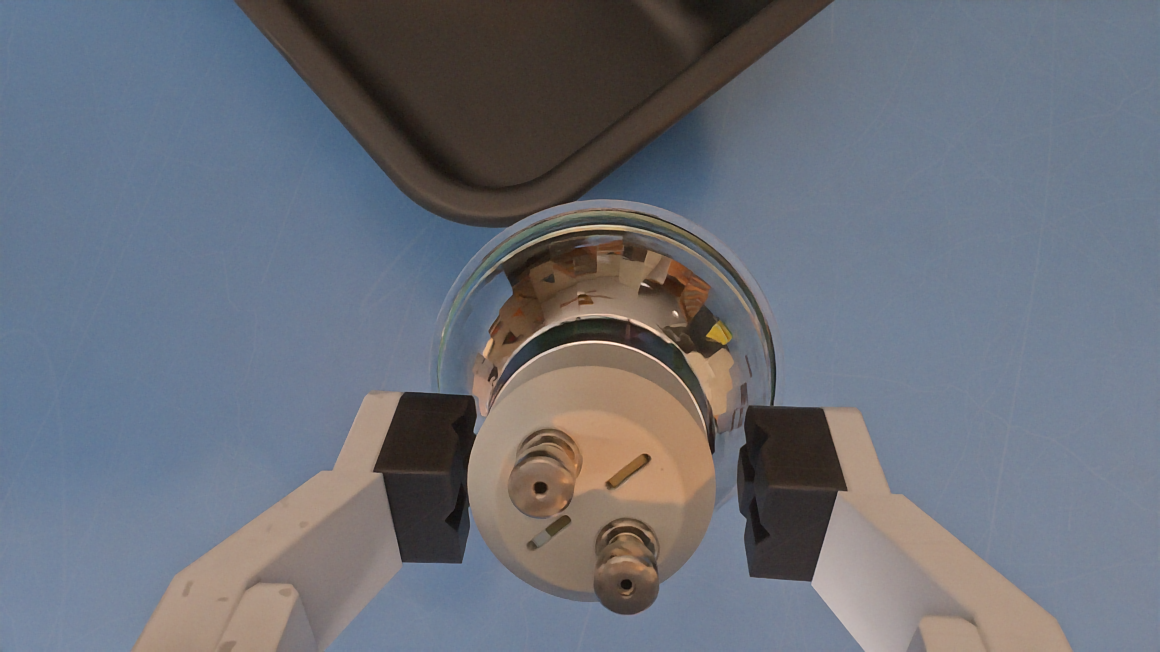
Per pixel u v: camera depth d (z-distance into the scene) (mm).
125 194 249
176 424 228
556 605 218
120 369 232
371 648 213
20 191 248
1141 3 289
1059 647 72
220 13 271
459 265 247
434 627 215
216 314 239
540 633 215
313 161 255
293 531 84
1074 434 239
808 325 246
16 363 232
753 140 265
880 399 240
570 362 84
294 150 256
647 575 72
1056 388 243
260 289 242
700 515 82
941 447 236
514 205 176
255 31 269
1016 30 283
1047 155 268
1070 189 264
